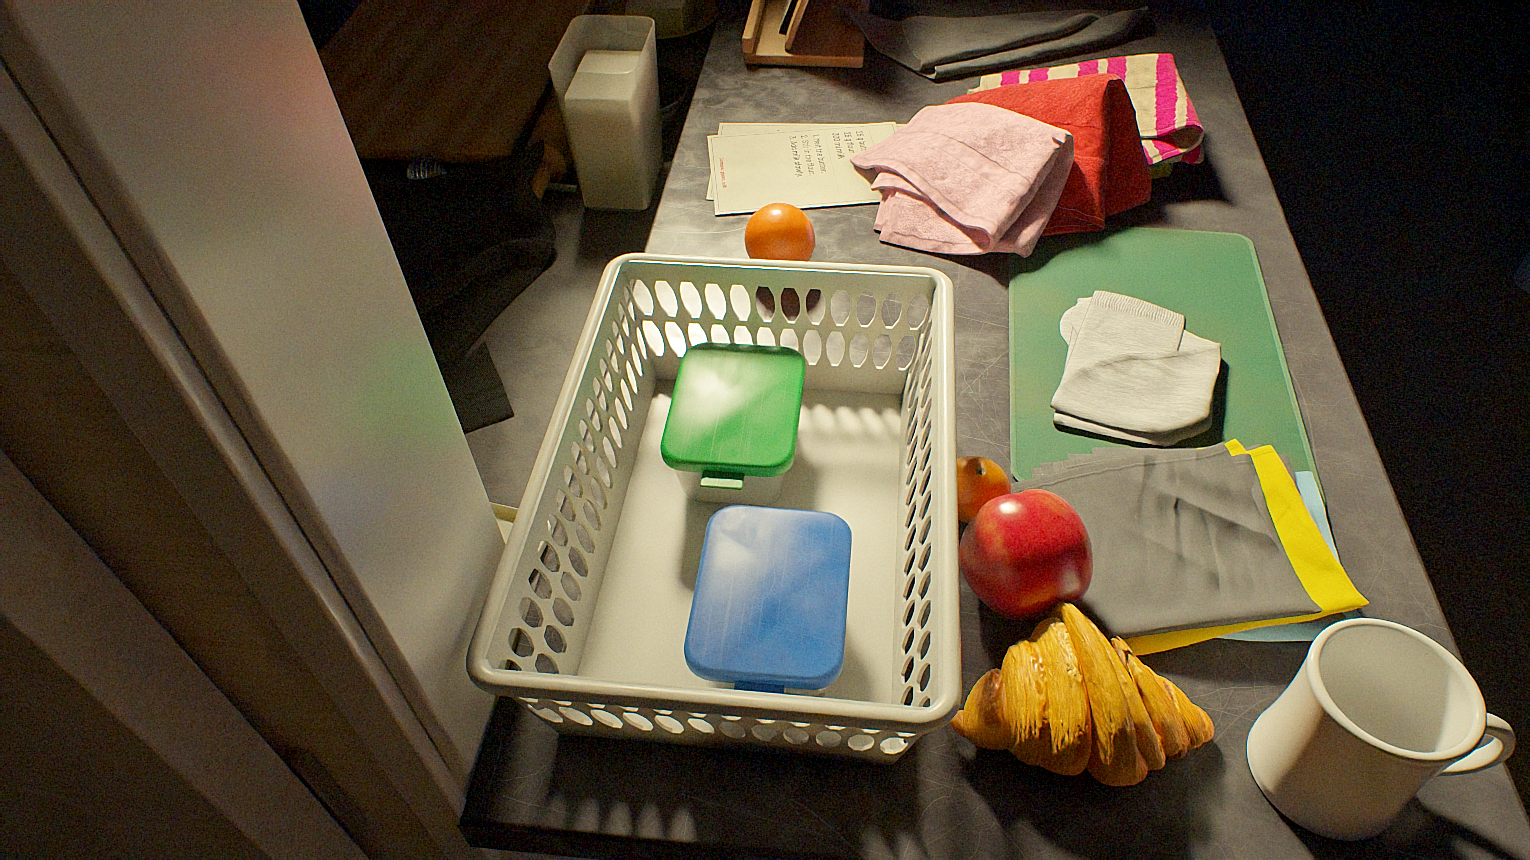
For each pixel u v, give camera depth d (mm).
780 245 892
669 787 609
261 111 350
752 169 1057
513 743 631
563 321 1055
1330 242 2553
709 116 1136
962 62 1186
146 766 466
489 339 1038
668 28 1451
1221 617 651
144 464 388
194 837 529
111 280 301
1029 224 935
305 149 377
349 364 418
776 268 769
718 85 1183
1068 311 888
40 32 260
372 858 711
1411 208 2638
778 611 615
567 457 662
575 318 1057
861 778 610
